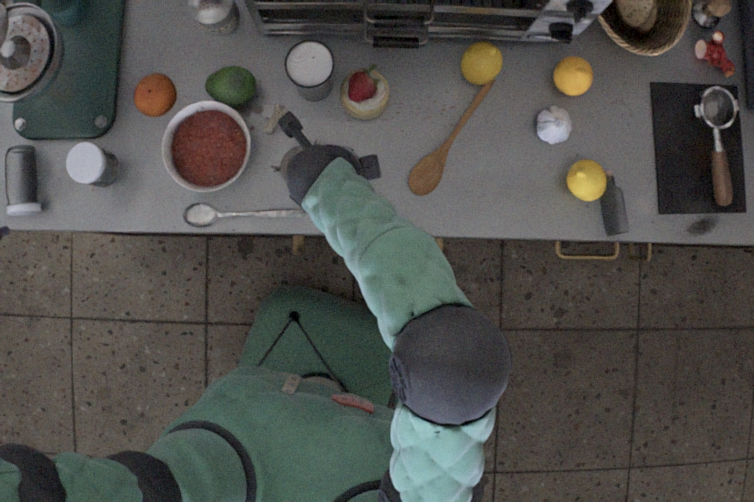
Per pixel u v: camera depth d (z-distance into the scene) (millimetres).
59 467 738
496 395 646
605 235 1258
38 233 2136
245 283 2146
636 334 2165
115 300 2140
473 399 632
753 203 1263
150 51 1246
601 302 2163
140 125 1246
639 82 1259
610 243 1803
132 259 2141
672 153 1254
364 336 1970
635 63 1259
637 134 1259
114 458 869
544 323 2160
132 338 2141
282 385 1159
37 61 1018
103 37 1222
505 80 1256
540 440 2160
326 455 1057
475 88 1255
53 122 1221
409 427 681
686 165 1255
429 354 631
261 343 1966
